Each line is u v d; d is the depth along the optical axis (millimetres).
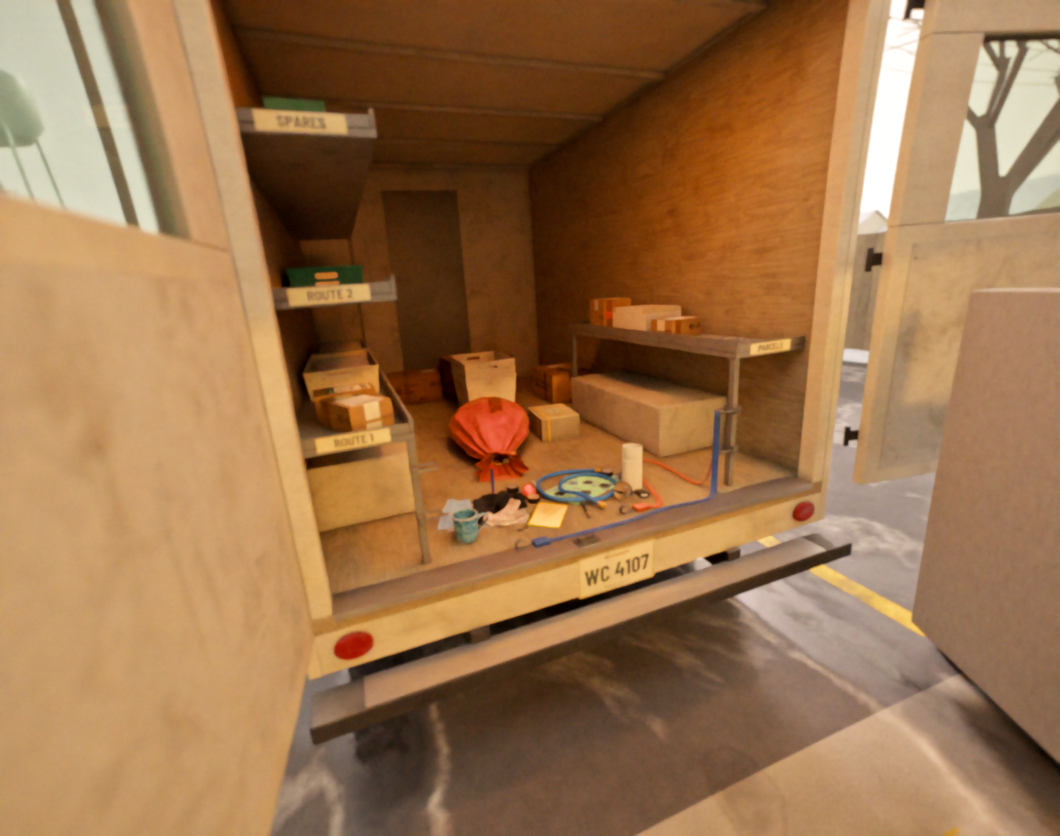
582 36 1950
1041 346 1269
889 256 1599
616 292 3062
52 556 393
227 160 984
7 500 359
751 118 1935
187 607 589
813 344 1773
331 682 1798
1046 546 1279
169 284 656
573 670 1776
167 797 509
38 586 377
